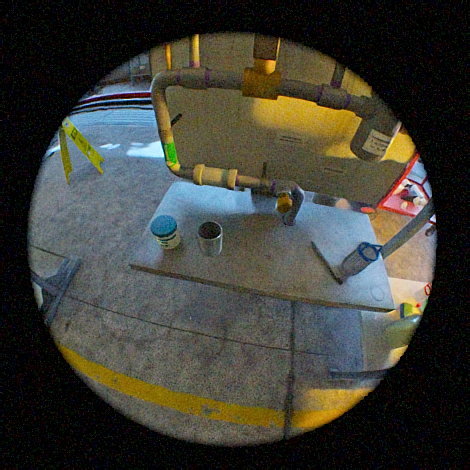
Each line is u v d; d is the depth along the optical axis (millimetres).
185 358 862
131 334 905
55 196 1472
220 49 345
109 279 1071
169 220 484
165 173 1696
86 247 1188
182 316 981
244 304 1038
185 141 555
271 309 1029
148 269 489
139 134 2157
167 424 681
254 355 888
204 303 1029
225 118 480
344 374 725
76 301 972
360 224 619
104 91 3630
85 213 1367
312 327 978
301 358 885
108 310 969
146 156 1859
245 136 513
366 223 624
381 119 286
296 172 577
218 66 377
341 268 512
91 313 944
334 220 621
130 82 3975
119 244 1220
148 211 1408
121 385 759
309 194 1631
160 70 394
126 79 4027
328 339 942
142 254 504
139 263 488
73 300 973
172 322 959
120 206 1426
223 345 909
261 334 949
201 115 482
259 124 478
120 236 1258
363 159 361
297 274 495
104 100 3035
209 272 485
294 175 588
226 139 530
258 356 886
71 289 1009
